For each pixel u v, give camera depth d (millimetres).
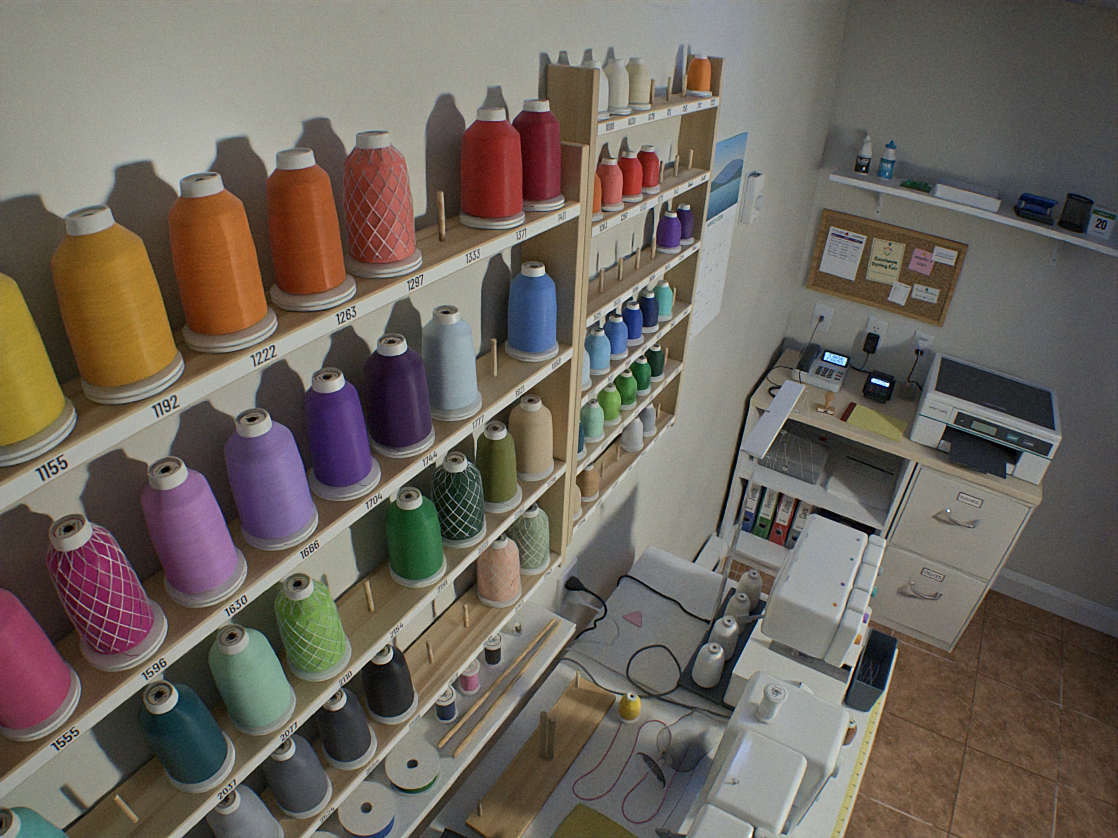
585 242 793
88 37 323
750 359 2103
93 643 401
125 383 359
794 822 937
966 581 2061
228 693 530
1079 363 1948
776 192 1741
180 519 426
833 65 1903
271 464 479
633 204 880
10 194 320
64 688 375
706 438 1926
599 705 1228
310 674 612
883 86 1921
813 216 2250
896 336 2279
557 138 657
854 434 2050
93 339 340
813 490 2310
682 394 1568
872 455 2493
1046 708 1996
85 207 335
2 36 284
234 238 392
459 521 753
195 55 385
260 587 494
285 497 498
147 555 482
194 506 431
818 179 2180
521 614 1137
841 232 2210
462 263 580
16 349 297
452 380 653
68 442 331
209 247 383
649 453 1496
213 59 397
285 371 549
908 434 2049
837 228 2212
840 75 1977
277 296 472
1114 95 1550
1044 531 2259
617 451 1204
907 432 2059
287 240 445
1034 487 1831
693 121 1049
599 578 1487
